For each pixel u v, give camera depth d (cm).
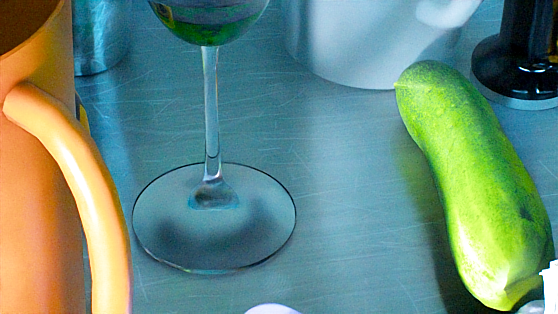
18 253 51.3
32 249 51.9
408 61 79.2
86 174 46.5
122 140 73.7
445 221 69.2
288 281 66.0
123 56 78.9
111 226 47.3
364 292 65.5
